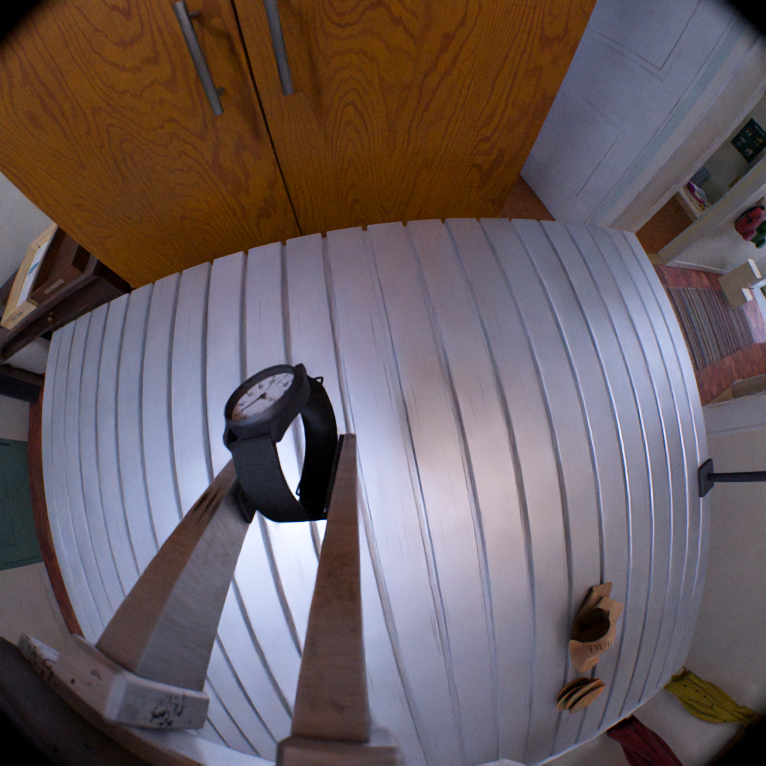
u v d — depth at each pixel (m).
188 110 0.184
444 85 0.229
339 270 0.350
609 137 0.768
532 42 0.147
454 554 0.269
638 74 0.385
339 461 0.080
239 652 0.221
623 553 0.261
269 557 0.267
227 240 0.437
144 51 0.081
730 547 0.449
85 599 0.203
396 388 0.326
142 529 0.257
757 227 0.684
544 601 0.250
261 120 0.240
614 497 0.283
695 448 0.297
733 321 1.404
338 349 0.336
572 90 0.767
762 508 0.334
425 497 0.285
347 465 0.079
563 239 0.382
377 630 0.243
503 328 0.335
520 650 0.230
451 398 0.325
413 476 0.302
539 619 0.242
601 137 0.812
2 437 0.720
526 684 0.210
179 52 0.106
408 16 0.132
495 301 0.344
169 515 0.266
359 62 0.190
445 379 0.330
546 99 0.232
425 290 0.358
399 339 0.328
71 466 0.266
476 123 0.291
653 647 0.198
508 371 0.322
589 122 0.818
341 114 0.261
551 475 0.292
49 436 0.273
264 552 0.264
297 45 0.153
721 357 1.280
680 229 1.648
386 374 0.317
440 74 0.213
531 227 0.383
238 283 0.344
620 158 0.781
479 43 0.163
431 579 0.272
